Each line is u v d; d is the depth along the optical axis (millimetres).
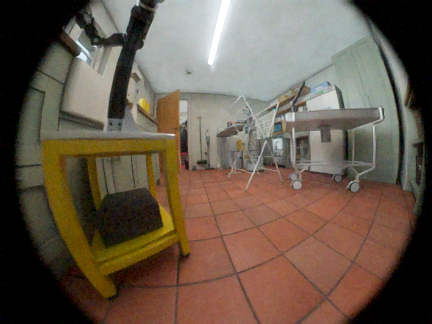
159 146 264
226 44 1151
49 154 76
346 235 267
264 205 714
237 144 2918
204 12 649
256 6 559
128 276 191
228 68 1711
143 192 391
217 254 337
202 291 192
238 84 2266
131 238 227
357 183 575
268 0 468
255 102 3056
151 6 185
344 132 1003
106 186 405
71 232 93
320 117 694
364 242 192
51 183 77
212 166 2813
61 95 142
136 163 751
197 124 2657
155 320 96
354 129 868
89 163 288
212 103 2717
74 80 166
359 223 289
